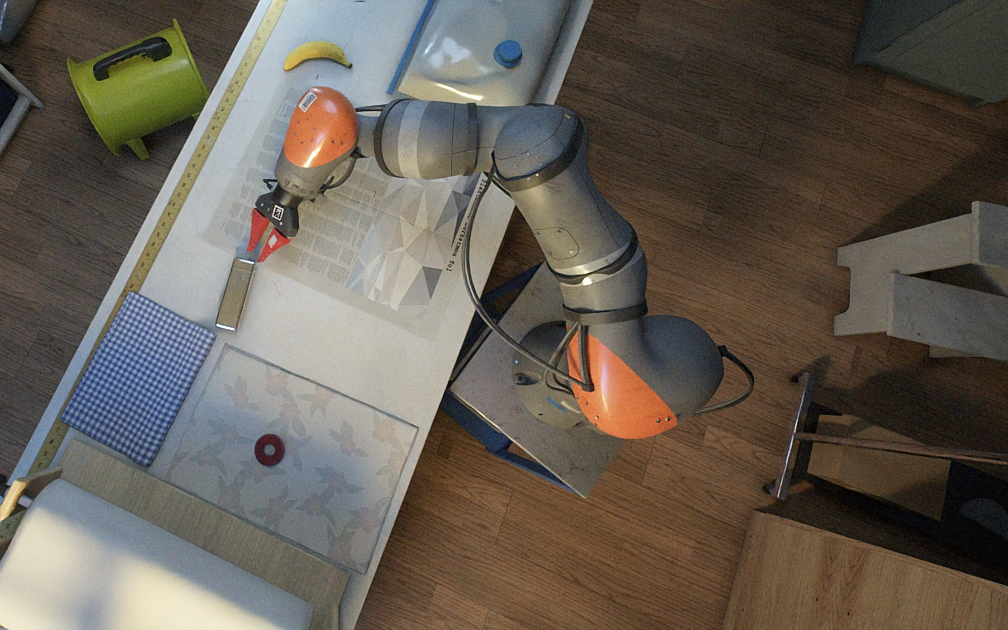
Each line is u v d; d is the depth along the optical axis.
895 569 1.416
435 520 1.948
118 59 1.863
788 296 2.087
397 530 1.944
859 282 1.996
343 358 1.194
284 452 1.154
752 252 2.127
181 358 1.195
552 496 1.956
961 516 1.825
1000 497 1.834
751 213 2.161
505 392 1.295
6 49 2.401
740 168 2.202
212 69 2.355
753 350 2.048
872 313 1.919
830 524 1.914
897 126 2.224
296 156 1.055
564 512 1.944
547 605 1.882
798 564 1.674
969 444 1.959
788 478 1.865
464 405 1.878
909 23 2.065
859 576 1.493
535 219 0.861
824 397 2.006
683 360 0.871
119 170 2.265
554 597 1.886
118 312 1.227
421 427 1.159
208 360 1.201
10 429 2.052
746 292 2.095
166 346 1.206
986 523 1.799
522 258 2.144
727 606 1.868
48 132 2.310
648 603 1.875
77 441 1.157
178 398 1.171
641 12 2.364
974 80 2.101
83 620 0.910
